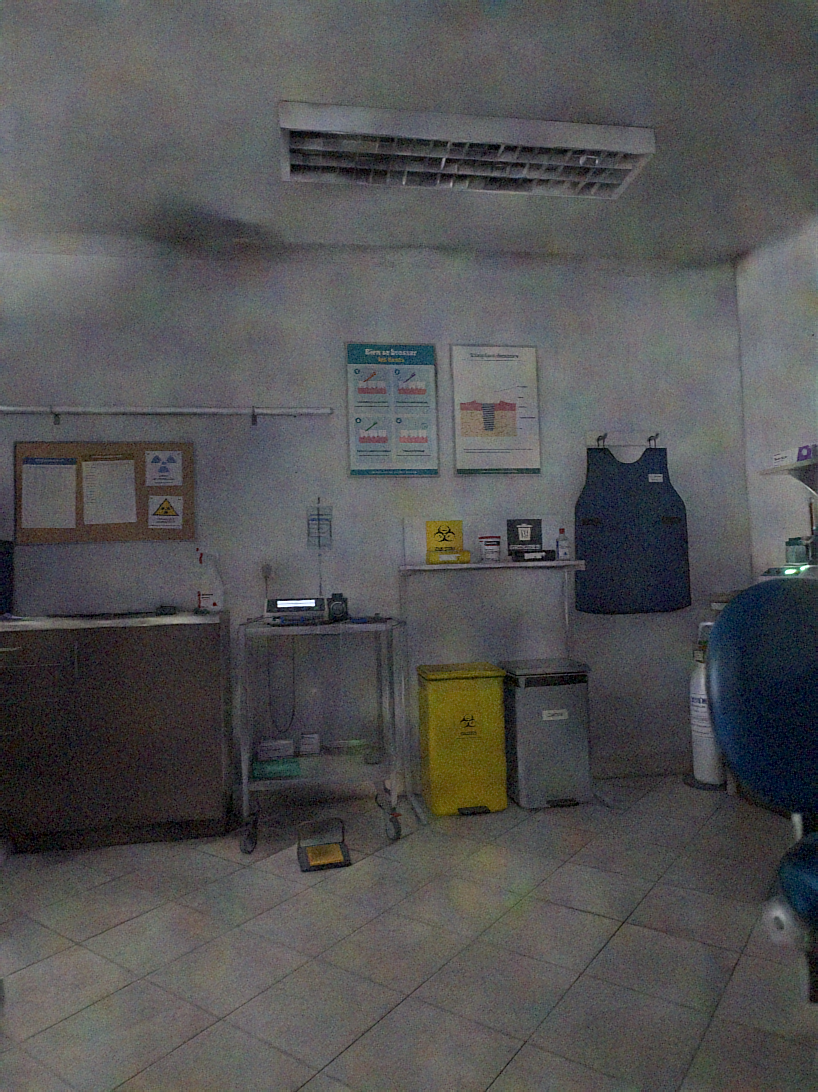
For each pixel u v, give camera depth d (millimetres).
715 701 878
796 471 2919
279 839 2653
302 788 3074
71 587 2978
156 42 1955
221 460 3102
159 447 3052
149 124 2303
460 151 2403
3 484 2957
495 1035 1491
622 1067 1384
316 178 2508
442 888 2197
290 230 3033
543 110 2294
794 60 2102
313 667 3117
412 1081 1363
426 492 3238
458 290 3313
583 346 3396
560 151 2489
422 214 2933
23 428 2981
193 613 2827
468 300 3318
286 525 3131
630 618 3361
